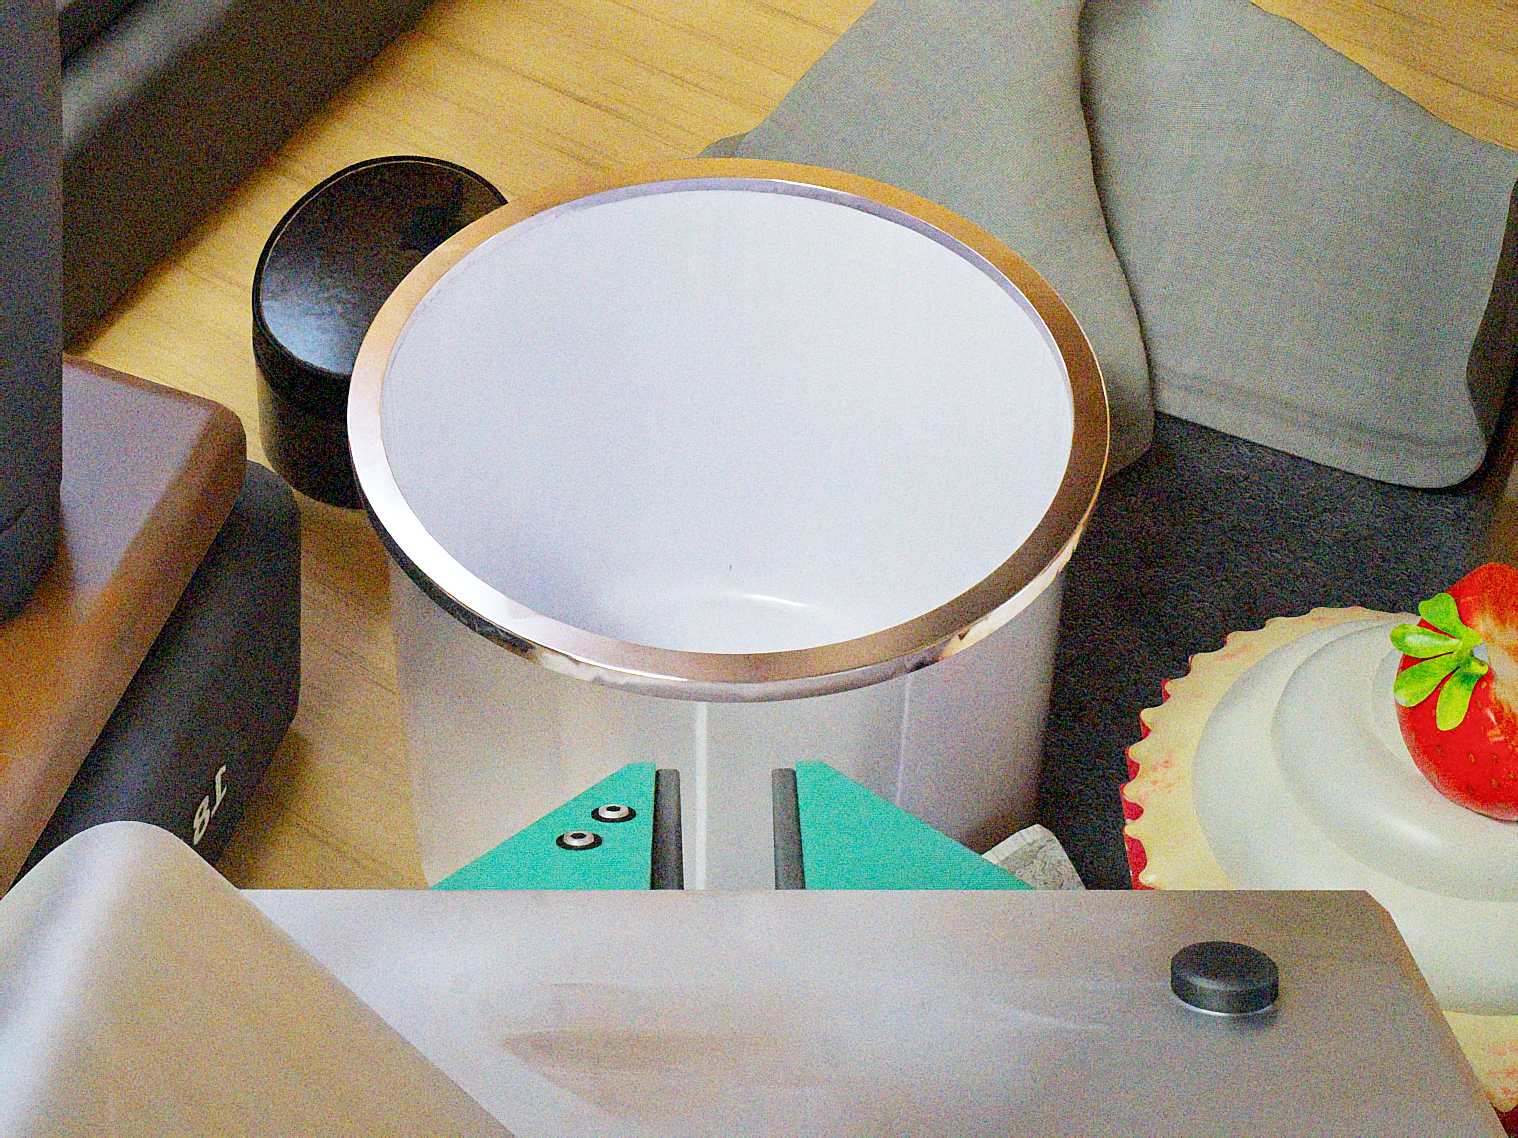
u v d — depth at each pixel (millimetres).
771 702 311
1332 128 458
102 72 434
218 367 454
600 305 381
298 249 430
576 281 377
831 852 220
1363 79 461
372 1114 60
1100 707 401
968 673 319
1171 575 418
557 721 323
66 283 441
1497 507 404
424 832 370
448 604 319
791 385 389
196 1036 58
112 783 336
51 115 307
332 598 421
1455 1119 154
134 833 63
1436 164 452
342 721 405
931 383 374
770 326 384
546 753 328
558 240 371
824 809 229
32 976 57
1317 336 442
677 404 395
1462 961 314
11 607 330
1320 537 423
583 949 180
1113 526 425
